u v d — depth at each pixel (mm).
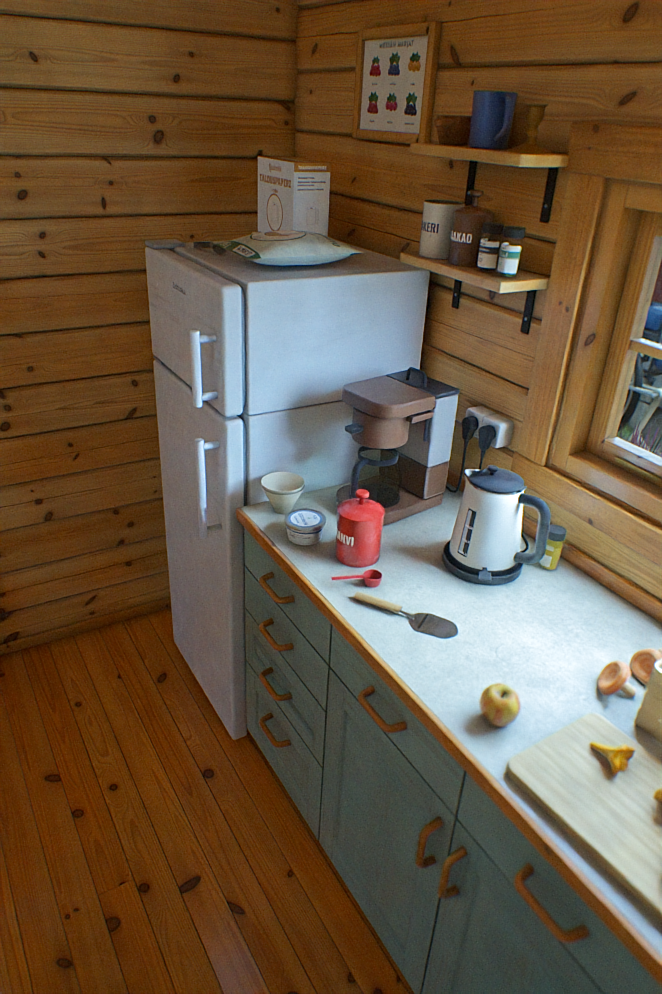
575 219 1447
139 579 2803
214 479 1885
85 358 2316
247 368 1707
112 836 1998
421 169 1843
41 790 2120
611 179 1377
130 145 2109
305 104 2247
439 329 1915
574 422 1583
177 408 2031
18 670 2559
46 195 2056
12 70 1887
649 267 1410
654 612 1486
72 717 2376
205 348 1741
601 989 1012
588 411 1587
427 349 1981
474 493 1525
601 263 1437
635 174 1310
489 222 1544
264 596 1837
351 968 1717
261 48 2172
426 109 1751
